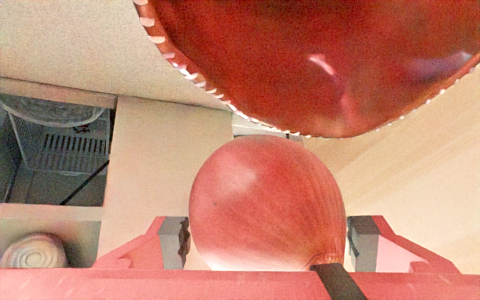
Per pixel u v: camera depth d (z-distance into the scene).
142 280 0.093
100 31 0.235
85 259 0.486
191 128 0.302
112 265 0.113
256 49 0.112
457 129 0.157
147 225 0.238
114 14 0.226
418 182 0.171
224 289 0.088
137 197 0.247
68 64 0.257
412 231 0.171
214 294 0.087
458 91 0.159
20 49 0.241
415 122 0.178
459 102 0.158
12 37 0.232
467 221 0.147
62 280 0.095
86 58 0.254
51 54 0.247
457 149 0.155
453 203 0.153
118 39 0.243
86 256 0.474
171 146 0.284
